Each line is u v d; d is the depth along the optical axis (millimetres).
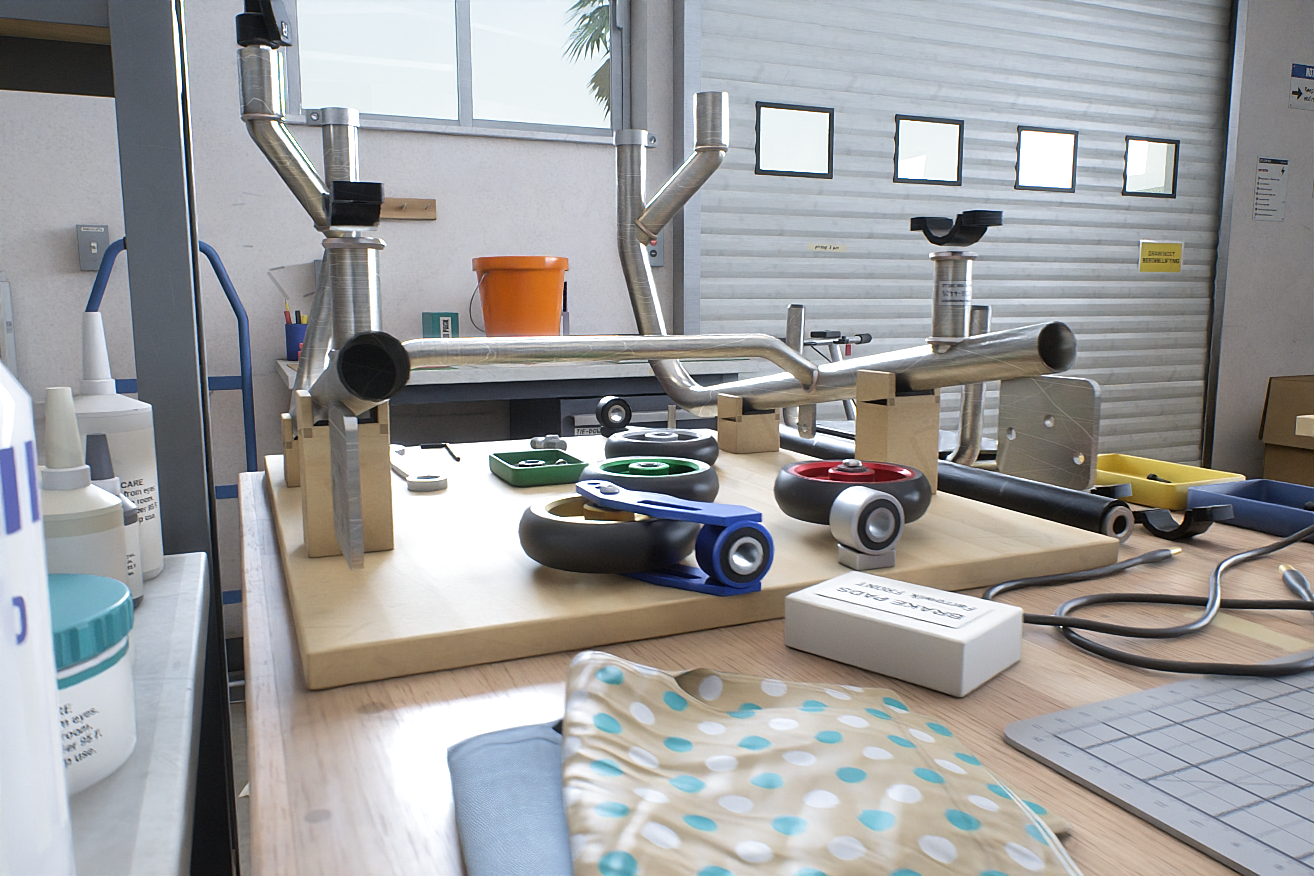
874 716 343
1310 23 4268
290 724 375
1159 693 396
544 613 452
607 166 3050
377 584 499
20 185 2436
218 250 2636
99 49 833
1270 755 342
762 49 3183
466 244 2904
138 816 309
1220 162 4104
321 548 551
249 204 2652
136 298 650
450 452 917
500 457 828
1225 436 4391
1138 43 3842
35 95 2425
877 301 3467
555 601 470
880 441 709
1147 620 495
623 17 3147
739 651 452
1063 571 575
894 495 566
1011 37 3585
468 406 2969
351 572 521
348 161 917
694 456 808
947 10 3455
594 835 248
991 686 411
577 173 3014
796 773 296
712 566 473
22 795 230
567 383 2460
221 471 2710
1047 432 606
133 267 647
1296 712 377
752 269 3252
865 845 258
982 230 639
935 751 324
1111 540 589
